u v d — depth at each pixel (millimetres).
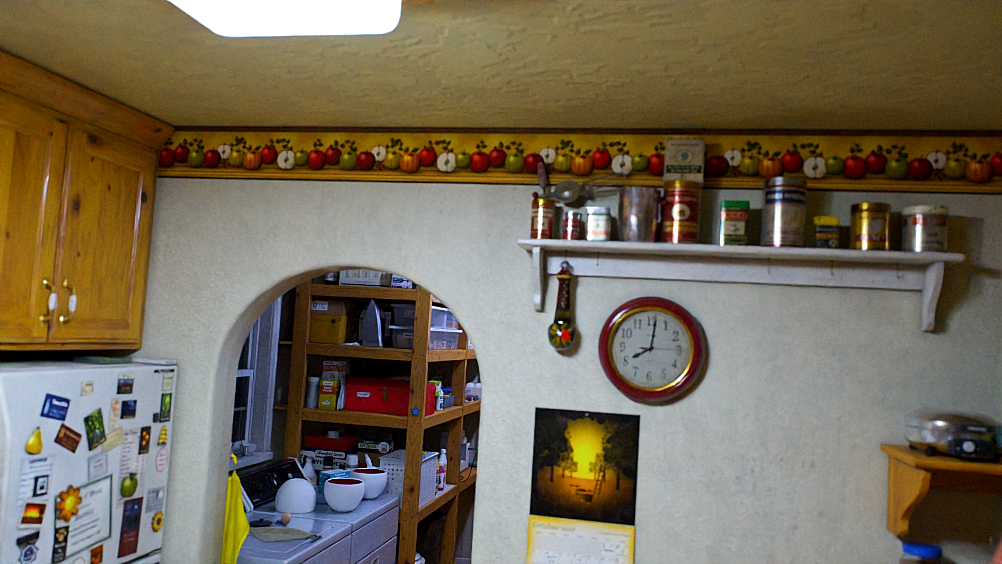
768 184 2098
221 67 1944
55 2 1594
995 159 2086
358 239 2426
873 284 2104
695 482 2172
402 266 2391
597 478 2223
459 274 2353
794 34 1533
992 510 2022
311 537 3463
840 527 2090
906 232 2036
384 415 4526
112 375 2200
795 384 2141
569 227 2186
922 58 1616
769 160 2201
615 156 2288
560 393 2265
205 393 2487
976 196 2088
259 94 2157
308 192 2472
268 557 3149
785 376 2147
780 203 2070
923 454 1895
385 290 4586
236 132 2539
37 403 1940
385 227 2412
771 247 2059
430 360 4583
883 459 2082
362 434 6132
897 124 2081
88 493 2127
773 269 2158
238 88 2112
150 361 2438
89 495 2131
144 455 2351
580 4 1454
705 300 2205
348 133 2461
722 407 2174
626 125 2246
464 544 6259
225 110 2343
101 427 2159
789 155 2191
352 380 4701
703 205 2227
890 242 2121
